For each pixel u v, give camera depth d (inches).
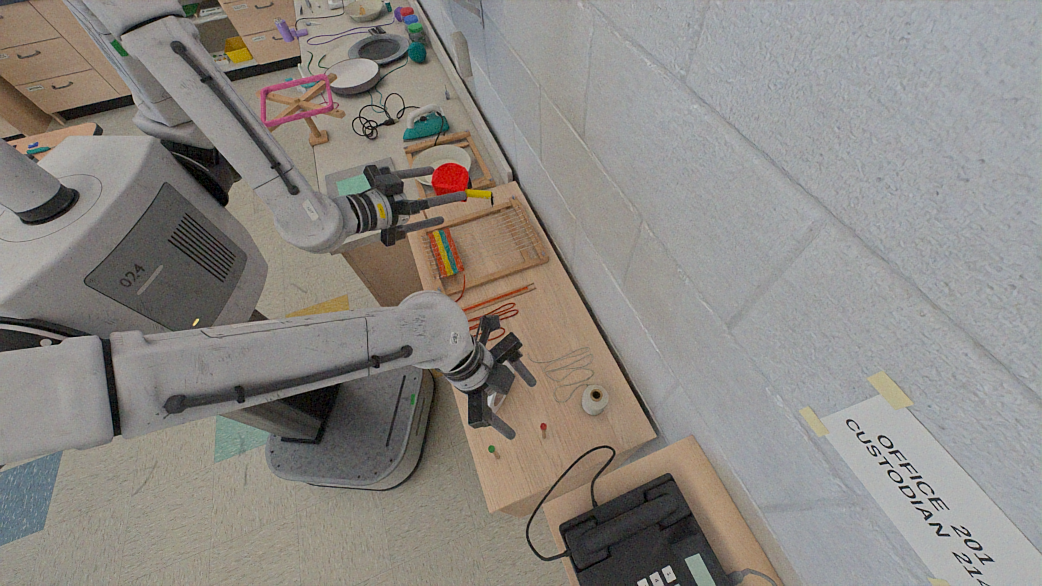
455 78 57.47
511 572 51.11
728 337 18.39
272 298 76.23
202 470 59.44
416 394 54.20
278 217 20.77
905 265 10.03
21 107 105.89
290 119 48.24
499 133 49.07
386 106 59.67
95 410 9.21
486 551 52.47
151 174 22.32
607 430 30.36
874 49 9.07
